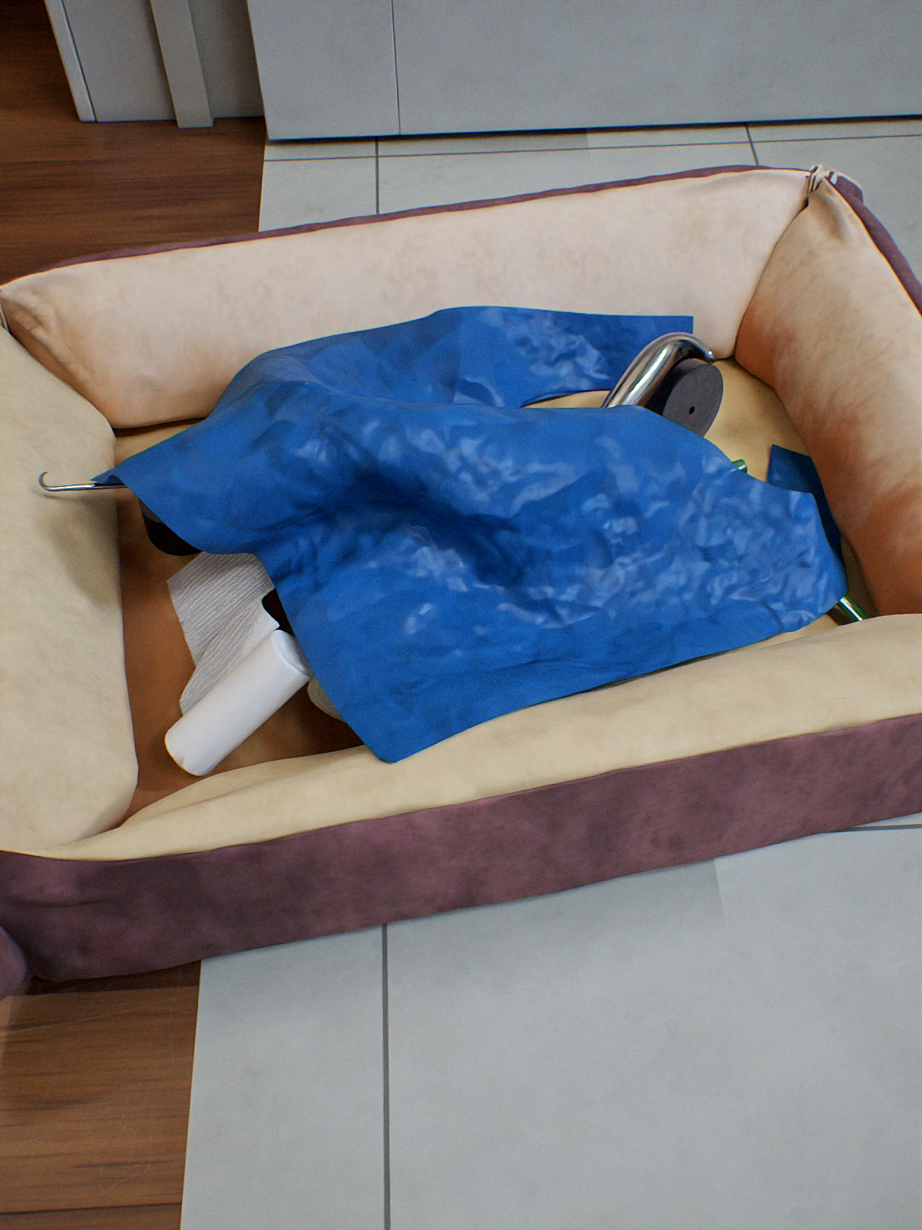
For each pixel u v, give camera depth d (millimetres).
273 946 611
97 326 715
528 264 744
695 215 754
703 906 621
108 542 682
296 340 735
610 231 748
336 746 634
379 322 740
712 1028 586
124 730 615
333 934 614
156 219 942
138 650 675
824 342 716
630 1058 578
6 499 628
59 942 548
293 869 541
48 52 1077
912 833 642
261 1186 548
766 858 635
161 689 657
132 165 982
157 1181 550
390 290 735
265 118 970
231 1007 594
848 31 935
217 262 725
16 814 546
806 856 635
